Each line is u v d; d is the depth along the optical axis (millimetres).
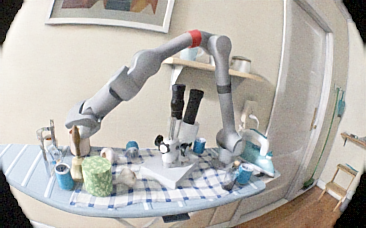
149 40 677
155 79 729
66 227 736
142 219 903
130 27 635
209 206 433
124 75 386
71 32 550
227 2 740
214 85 830
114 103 419
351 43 1381
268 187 1431
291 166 1499
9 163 300
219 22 756
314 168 1649
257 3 796
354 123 1414
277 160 1328
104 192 367
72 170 400
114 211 335
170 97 772
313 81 1278
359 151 1254
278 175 640
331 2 1114
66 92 607
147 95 735
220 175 583
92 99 423
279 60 945
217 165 628
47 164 347
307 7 991
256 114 974
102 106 416
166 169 518
